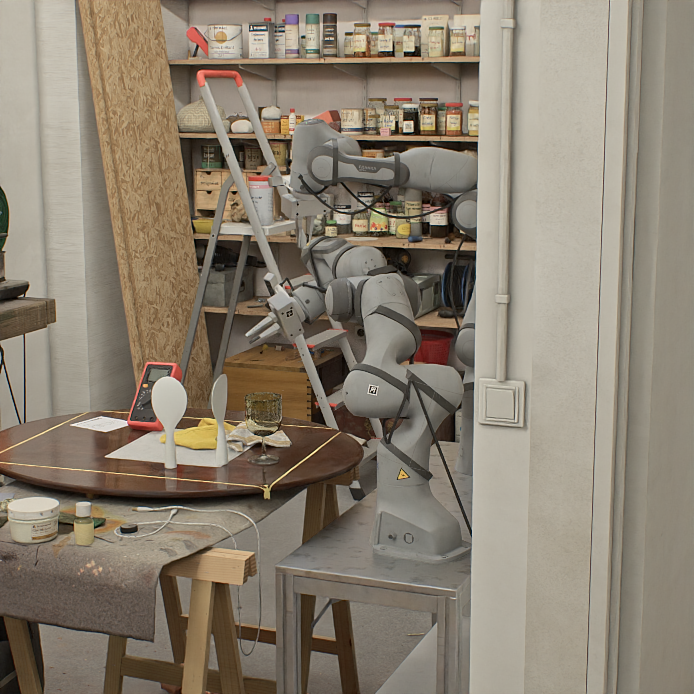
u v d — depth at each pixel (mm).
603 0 2170
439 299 6504
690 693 3055
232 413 3641
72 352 6130
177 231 6304
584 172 2229
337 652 3678
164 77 6284
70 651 4082
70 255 6043
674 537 2693
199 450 3269
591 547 2339
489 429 2367
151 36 6198
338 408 6169
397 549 2872
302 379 6279
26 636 3057
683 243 2539
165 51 6308
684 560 2832
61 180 5992
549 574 2374
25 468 3122
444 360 6362
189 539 2757
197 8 6732
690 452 2799
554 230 2264
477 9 6224
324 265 3464
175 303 6244
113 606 2625
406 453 2853
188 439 3358
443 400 2847
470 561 2827
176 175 6329
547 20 2207
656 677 2620
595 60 2191
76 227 6007
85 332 6086
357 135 6082
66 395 6182
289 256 6786
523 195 2273
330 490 3455
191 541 2752
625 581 2434
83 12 5727
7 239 5818
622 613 2447
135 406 3472
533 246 2282
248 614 4364
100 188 6104
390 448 2856
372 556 2858
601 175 2219
